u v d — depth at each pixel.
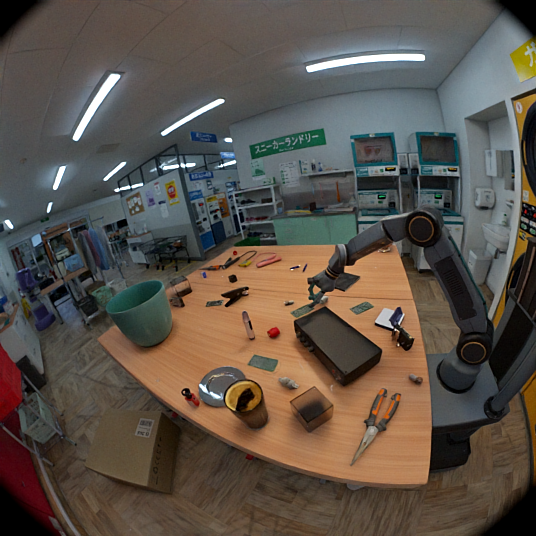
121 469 0.507
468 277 0.350
